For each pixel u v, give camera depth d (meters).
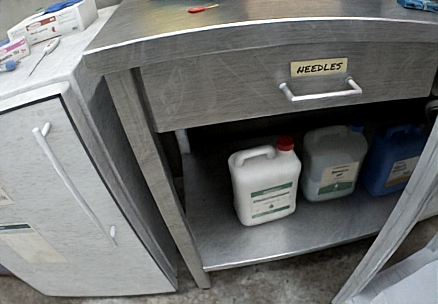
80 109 0.446
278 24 0.346
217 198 1.027
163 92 0.416
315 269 0.986
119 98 0.408
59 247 0.663
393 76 0.441
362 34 0.363
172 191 0.573
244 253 0.861
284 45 0.386
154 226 0.821
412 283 0.653
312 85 0.440
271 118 1.216
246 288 0.966
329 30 0.357
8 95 0.421
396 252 0.975
